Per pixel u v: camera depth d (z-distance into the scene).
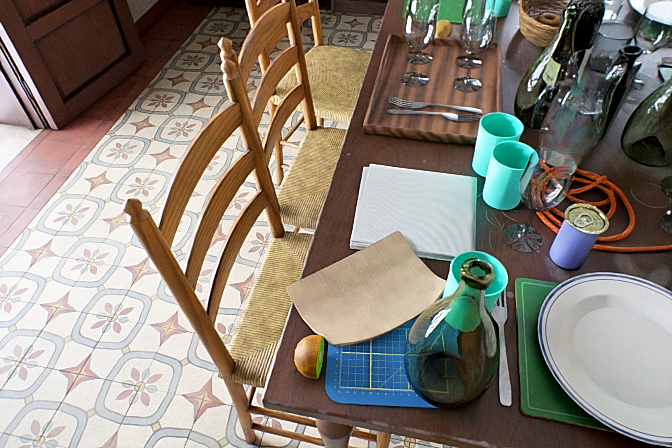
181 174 0.790
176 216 0.784
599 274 0.726
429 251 0.783
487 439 0.596
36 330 1.575
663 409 0.605
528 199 0.873
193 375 1.463
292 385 0.646
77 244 1.818
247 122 0.992
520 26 1.272
